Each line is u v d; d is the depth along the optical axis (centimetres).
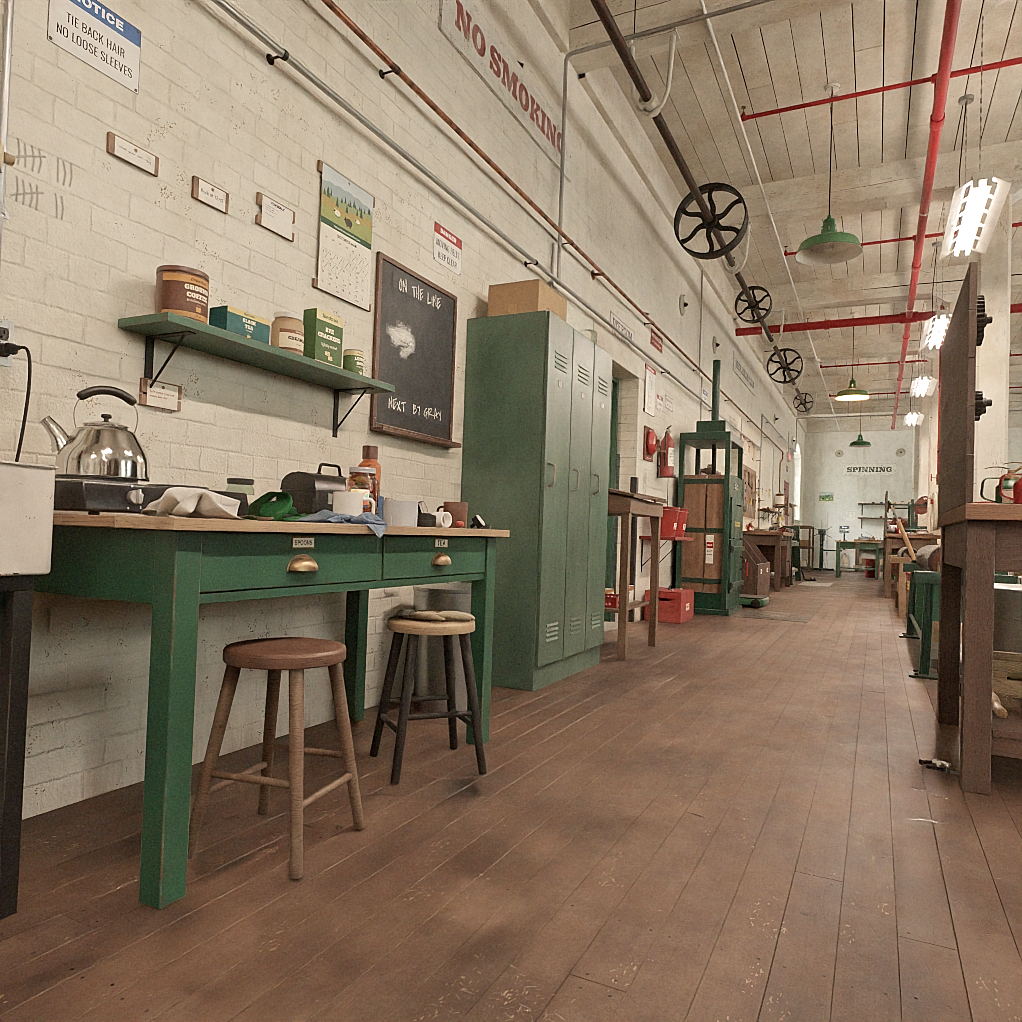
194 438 222.3
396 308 311.5
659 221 678.8
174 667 141.9
